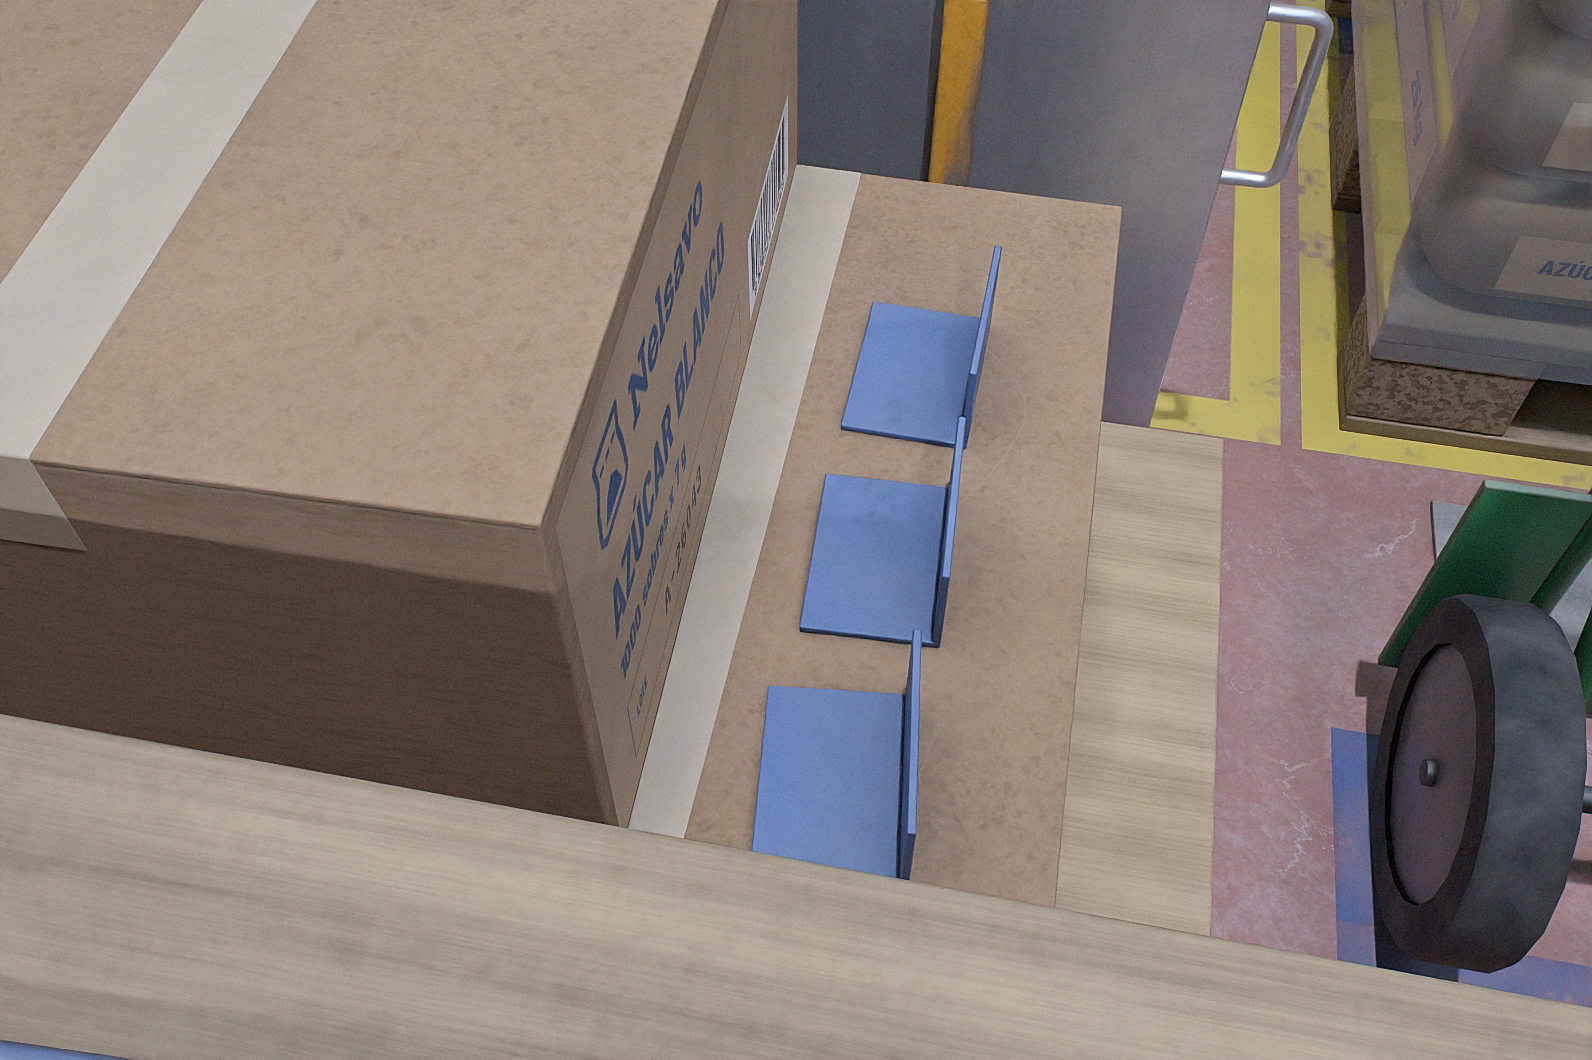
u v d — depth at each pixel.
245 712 0.583
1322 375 1.455
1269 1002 0.260
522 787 0.597
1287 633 1.270
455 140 0.562
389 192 0.544
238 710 0.582
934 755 0.683
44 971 0.262
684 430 0.668
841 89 1.096
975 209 0.918
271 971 0.262
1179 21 1.001
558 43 0.601
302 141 0.561
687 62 0.593
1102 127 1.077
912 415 0.807
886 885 0.273
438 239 0.528
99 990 0.260
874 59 1.070
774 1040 0.255
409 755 0.590
